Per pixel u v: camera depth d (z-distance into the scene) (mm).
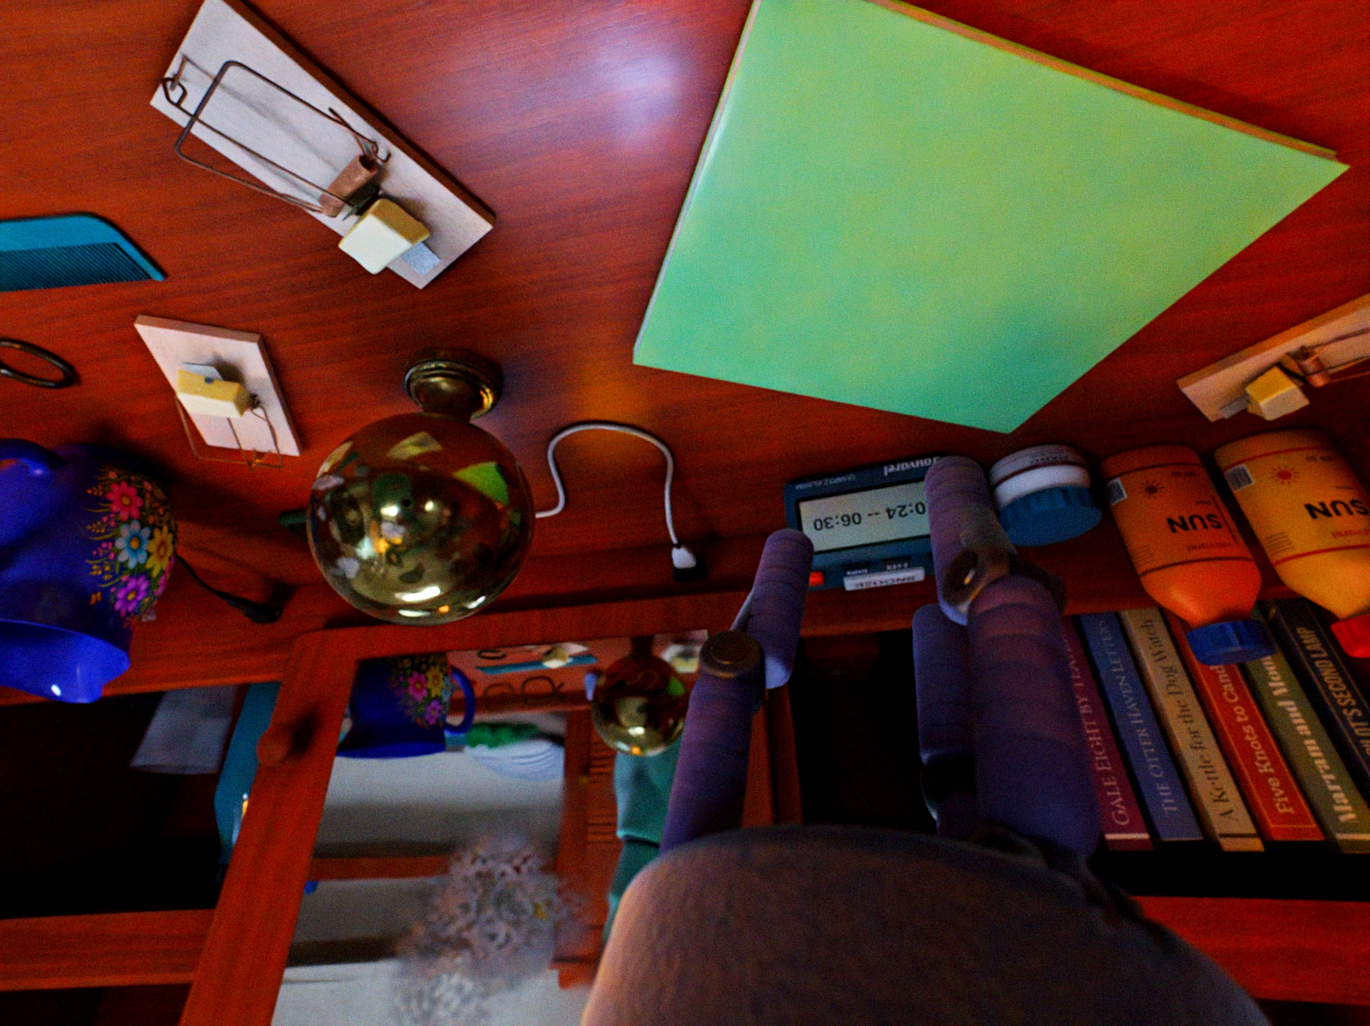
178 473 419
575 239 270
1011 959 60
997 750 85
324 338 317
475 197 252
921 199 244
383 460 259
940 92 210
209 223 260
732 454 412
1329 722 403
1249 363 335
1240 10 203
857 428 390
